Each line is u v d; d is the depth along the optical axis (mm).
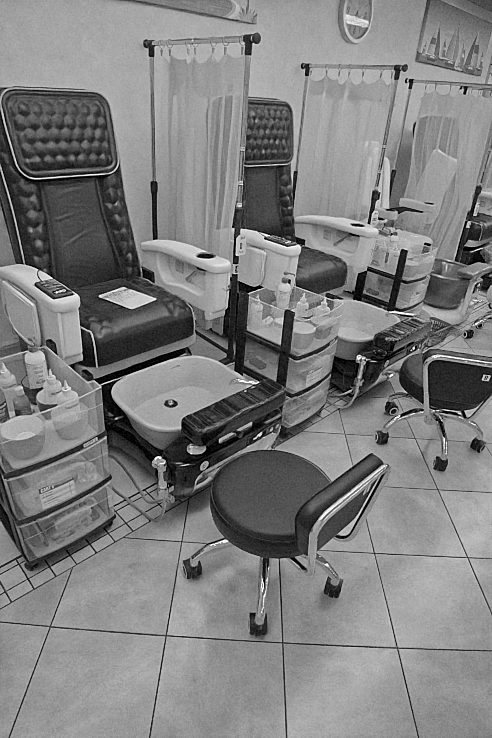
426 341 3033
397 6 3696
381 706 1270
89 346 1825
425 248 3137
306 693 1290
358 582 1611
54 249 2078
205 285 2115
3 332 2601
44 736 1151
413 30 3957
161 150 2811
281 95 3267
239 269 2565
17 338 2667
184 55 2655
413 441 2314
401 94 4212
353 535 1378
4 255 2435
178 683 1290
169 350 2134
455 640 1446
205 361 2132
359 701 1278
